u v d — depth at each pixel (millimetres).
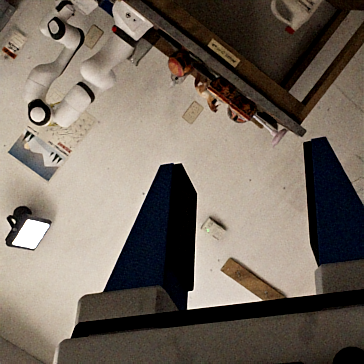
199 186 4202
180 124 4112
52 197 4108
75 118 3644
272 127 3894
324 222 164
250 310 151
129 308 163
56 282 4216
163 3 3387
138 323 158
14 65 3931
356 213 163
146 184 4160
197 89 3946
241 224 4282
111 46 3566
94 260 4216
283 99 3554
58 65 3676
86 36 3940
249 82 3515
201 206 4229
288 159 4235
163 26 3372
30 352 4286
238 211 4263
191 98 4089
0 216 4094
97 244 4199
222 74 3453
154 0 3379
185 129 4122
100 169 4109
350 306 147
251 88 3484
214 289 4347
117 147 4095
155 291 163
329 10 4082
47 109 3578
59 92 3989
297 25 3687
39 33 3912
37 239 4055
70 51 3689
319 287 152
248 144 4186
